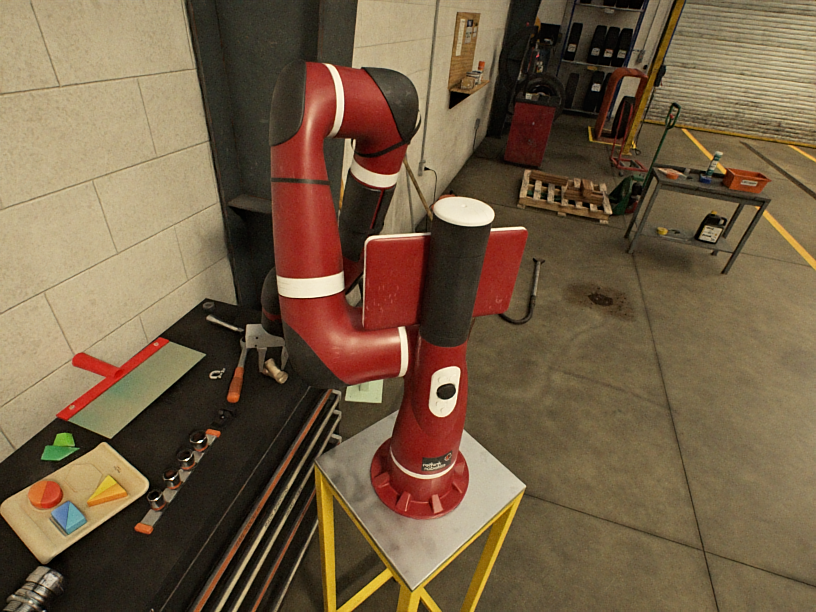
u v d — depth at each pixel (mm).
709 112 9768
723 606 1723
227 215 1486
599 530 1931
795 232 5215
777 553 1922
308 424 1162
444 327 656
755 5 8634
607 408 2546
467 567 1752
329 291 684
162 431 990
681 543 1918
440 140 4426
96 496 827
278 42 1222
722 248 4080
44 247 978
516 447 2257
